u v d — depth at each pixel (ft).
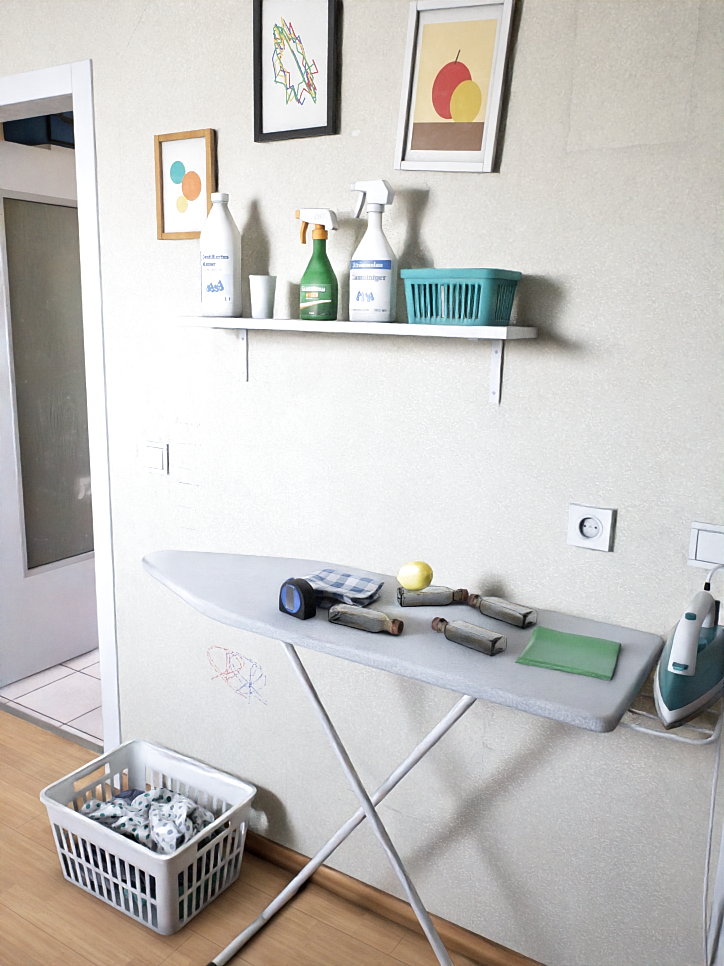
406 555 5.764
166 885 5.973
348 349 5.733
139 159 6.483
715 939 4.999
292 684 6.558
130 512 7.252
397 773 5.324
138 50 6.298
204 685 7.117
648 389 4.686
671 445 4.670
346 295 5.666
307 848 6.780
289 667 6.544
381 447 5.724
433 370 5.403
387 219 5.397
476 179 5.023
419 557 5.709
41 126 10.411
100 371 7.109
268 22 5.589
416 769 6.036
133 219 6.629
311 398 5.976
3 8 7.029
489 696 4.066
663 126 4.411
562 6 4.584
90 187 6.792
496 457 5.266
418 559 5.716
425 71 5.044
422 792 6.043
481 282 4.625
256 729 6.864
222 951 5.915
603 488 4.925
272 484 6.315
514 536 5.293
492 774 5.690
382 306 5.146
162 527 7.063
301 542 6.258
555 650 4.476
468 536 5.473
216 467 6.601
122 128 6.524
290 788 6.768
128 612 7.500
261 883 6.732
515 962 5.799
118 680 7.738
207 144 6.007
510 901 5.789
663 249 4.516
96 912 6.367
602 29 4.492
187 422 6.690
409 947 6.092
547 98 4.713
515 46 4.760
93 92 6.624
